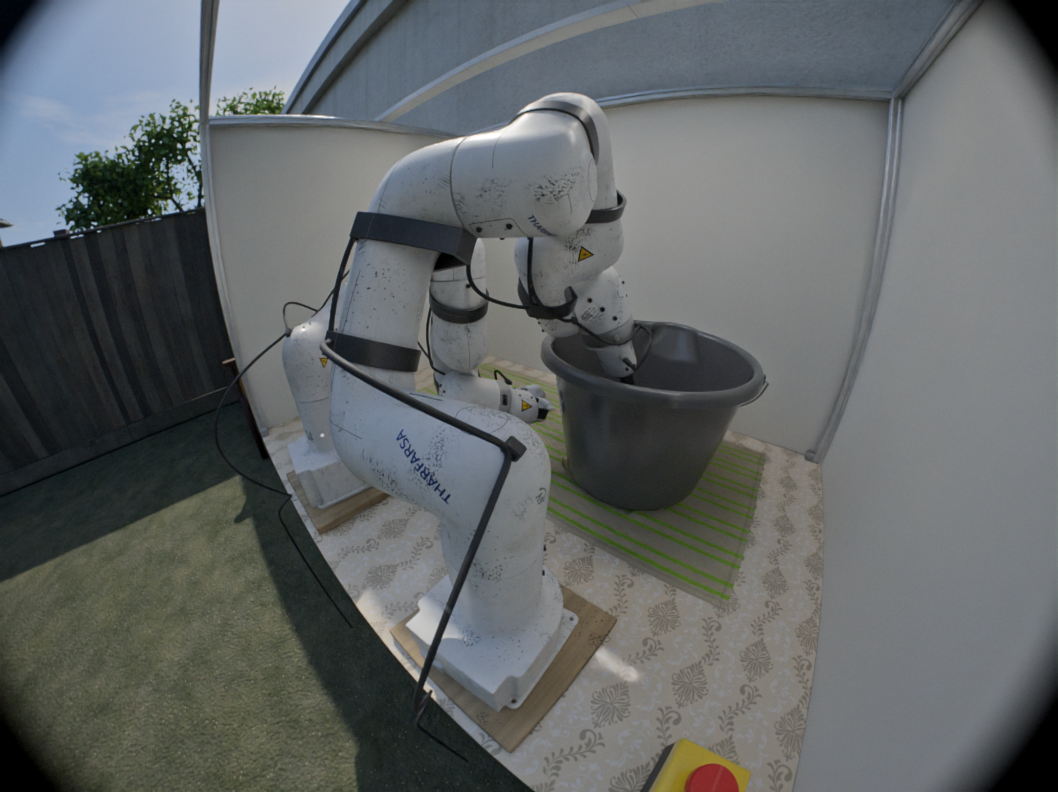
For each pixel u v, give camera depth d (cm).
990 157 11.6
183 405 199.9
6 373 88.7
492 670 22.1
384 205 21.4
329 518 46.1
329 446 48.8
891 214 34.0
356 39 111.4
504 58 43.8
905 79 21.5
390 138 74.3
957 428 15.5
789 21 33.0
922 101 20.5
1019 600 6.3
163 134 499.3
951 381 17.5
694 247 63.3
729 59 44.1
